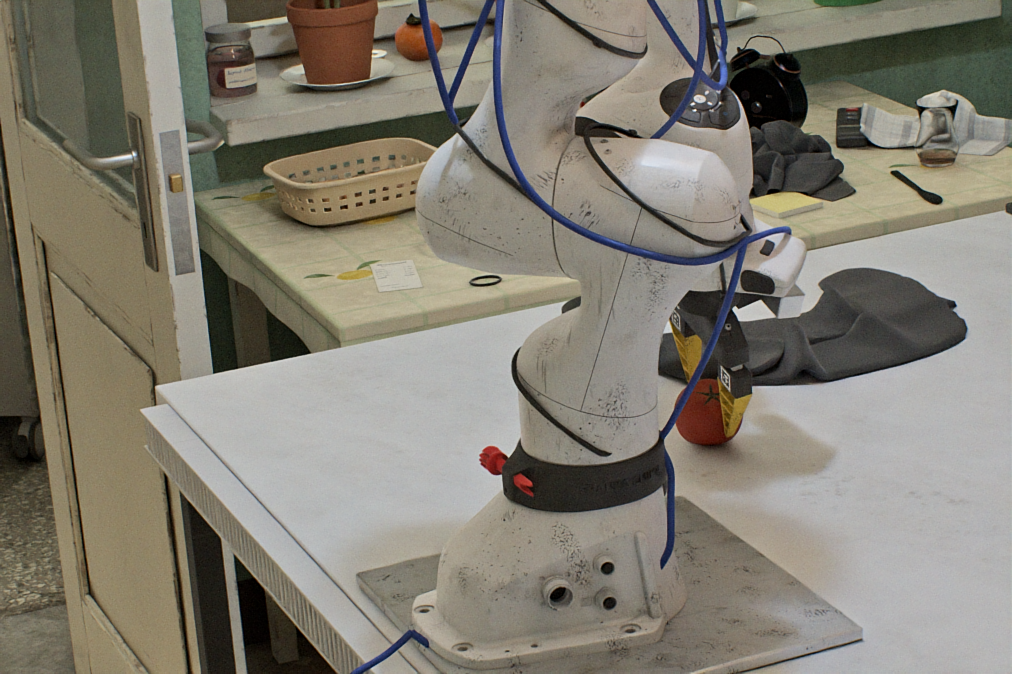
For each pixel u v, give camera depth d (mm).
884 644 2016
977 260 2885
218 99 3821
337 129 3871
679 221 1913
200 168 3806
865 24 4055
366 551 2250
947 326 2666
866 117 3813
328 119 3754
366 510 2335
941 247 2937
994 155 3693
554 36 1913
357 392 2623
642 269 1934
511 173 1948
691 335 2408
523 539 2011
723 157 2206
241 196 3757
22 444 4826
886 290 2765
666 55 2319
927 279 2835
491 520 2042
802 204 3505
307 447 2490
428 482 2387
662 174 1920
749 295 2346
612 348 1969
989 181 3575
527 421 2022
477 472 2402
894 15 4070
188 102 3769
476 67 3900
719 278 2273
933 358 2603
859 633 2021
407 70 3912
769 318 2727
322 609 2152
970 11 4122
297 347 3948
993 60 4284
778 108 3765
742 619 2048
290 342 3941
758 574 2124
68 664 4040
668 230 1916
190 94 3767
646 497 2031
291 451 2483
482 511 2066
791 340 2596
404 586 2149
